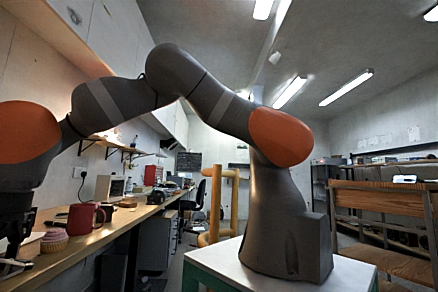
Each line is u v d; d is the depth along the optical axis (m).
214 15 1.882
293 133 0.509
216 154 4.712
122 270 1.539
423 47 2.195
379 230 2.938
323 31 2.024
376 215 3.371
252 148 0.625
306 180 4.648
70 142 0.554
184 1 1.745
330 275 0.493
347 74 2.812
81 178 1.354
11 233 0.434
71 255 0.502
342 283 0.457
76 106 0.476
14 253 0.450
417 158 2.448
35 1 0.782
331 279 0.473
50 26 0.915
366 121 3.687
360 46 2.223
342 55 2.395
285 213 0.518
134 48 1.492
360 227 1.597
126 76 1.380
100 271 1.542
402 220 2.912
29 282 0.386
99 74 1.348
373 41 2.136
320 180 4.408
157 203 1.367
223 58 2.560
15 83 0.880
